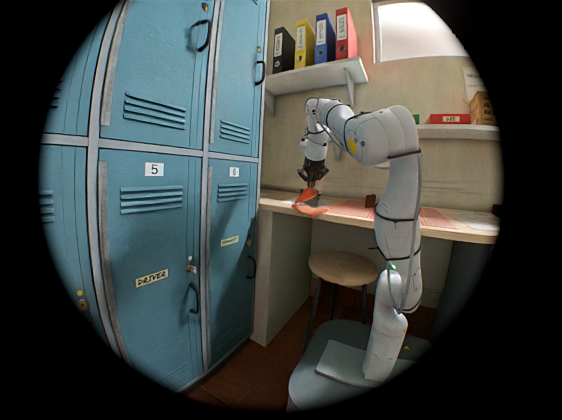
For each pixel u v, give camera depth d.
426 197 1.054
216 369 0.773
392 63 1.129
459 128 0.772
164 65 0.516
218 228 0.732
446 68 0.970
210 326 0.718
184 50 0.561
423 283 1.003
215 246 0.725
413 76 1.071
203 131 0.648
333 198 1.256
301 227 1.210
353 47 1.120
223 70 0.697
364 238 1.182
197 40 0.594
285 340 0.999
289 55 1.292
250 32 0.799
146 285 0.512
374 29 1.223
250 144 0.855
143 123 0.487
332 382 0.490
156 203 0.528
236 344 0.857
